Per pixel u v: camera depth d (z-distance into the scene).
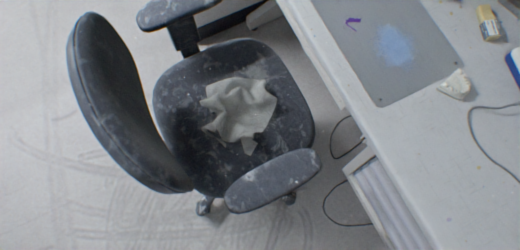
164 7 1.031
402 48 0.905
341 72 0.888
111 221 1.590
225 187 1.102
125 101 0.809
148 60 1.812
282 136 1.143
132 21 1.873
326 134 1.718
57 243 1.561
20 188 1.625
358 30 0.919
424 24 0.927
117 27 1.862
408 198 0.808
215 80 1.193
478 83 0.885
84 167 1.655
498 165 0.825
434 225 0.788
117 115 0.728
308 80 1.796
